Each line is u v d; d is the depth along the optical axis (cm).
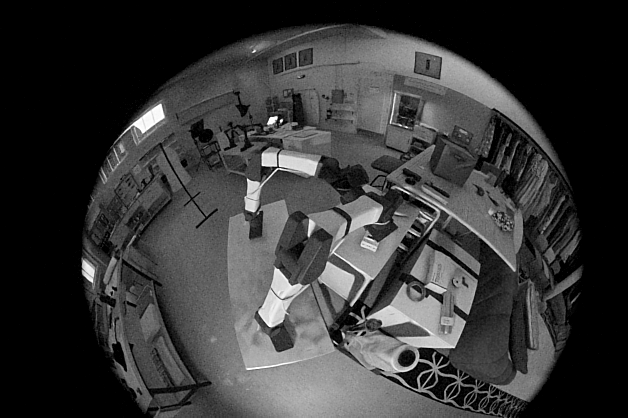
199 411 59.1
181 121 169.9
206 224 188.0
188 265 153.3
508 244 58.0
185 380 65.4
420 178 75.6
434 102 158.9
